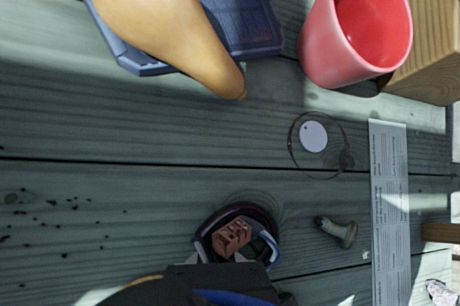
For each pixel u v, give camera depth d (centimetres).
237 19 28.5
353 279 39.8
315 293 36.6
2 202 21.4
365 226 40.7
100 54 24.1
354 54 26.8
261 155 32.1
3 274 21.6
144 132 26.0
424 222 47.6
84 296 24.1
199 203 28.7
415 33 34.6
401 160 43.8
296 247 34.9
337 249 38.2
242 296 14.5
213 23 27.3
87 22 23.6
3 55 21.2
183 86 27.6
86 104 23.7
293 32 33.6
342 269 39.0
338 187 37.9
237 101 30.4
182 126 27.6
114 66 24.7
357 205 39.7
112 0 19.0
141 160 26.0
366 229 40.8
